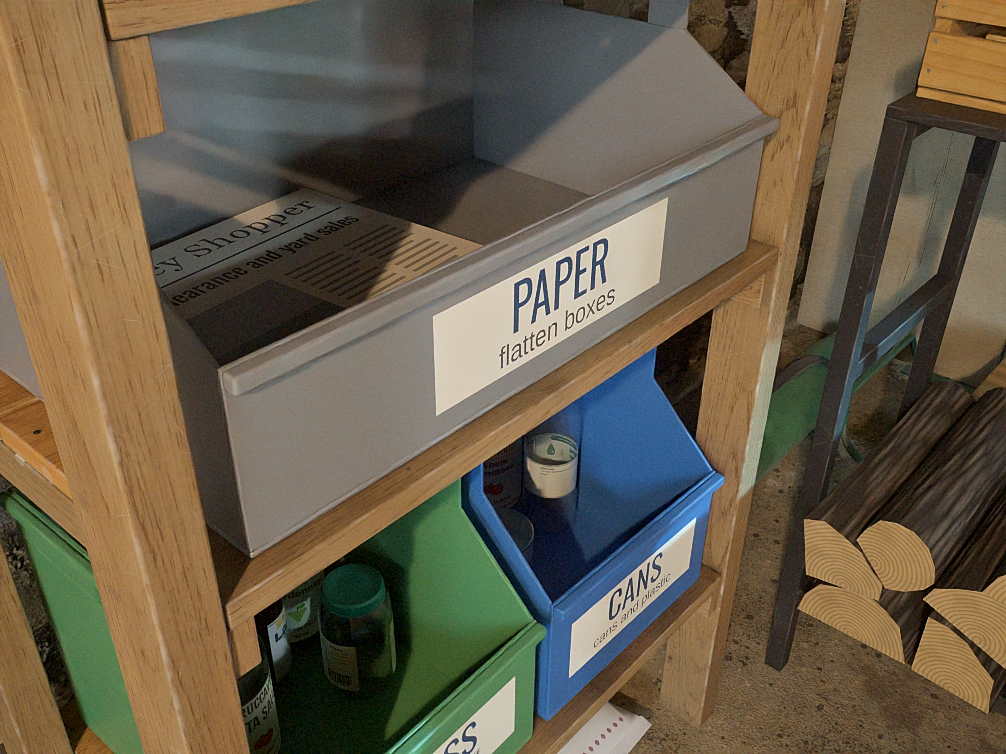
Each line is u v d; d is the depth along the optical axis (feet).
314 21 2.905
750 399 3.398
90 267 1.329
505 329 2.220
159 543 1.598
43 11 1.168
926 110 3.164
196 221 2.849
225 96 2.772
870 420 6.304
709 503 3.577
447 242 2.749
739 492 3.608
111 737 3.060
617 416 3.720
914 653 4.029
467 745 2.838
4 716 2.946
